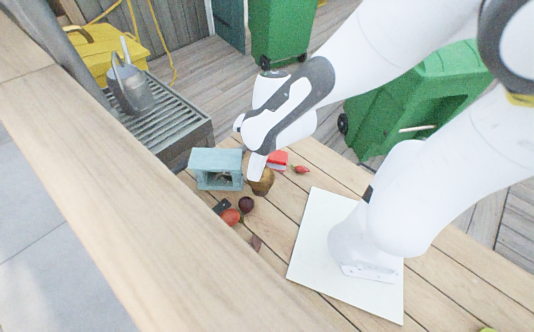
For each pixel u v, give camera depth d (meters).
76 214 0.291
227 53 2.501
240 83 2.193
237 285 0.252
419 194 0.357
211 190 0.826
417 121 1.486
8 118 0.384
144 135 1.099
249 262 0.266
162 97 1.368
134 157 0.348
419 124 1.518
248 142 0.473
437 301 0.648
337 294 0.639
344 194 0.840
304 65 0.339
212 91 2.102
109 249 0.268
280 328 0.231
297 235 0.742
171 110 1.305
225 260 0.267
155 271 0.257
